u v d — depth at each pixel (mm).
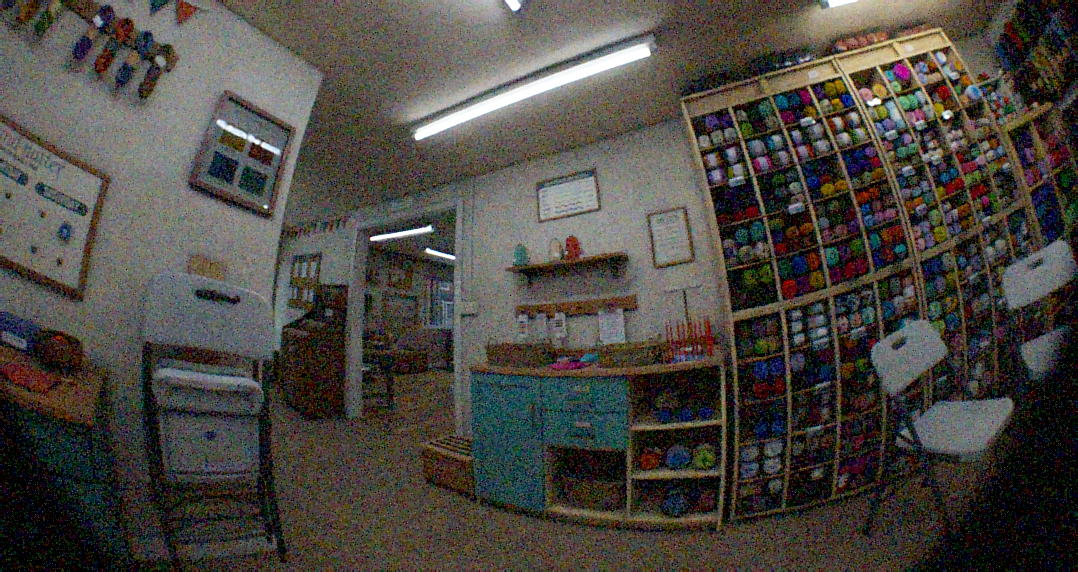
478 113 1821
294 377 2413
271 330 806
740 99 1529
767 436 881
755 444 879
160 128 760
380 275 6046
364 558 631
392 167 2592
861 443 582
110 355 393
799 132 1282
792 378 920
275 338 3656
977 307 427
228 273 914
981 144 585
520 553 798
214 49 995
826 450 673
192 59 898
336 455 1595
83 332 330
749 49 1446
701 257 1668
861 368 737
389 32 1366
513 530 986
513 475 1243
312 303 3187
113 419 296
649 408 1357
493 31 1410
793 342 996
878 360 578
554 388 1368
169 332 518
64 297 302
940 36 834
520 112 1984
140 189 660
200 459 413
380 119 1980
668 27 1371
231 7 1053
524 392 1428
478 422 1457
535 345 1788
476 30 1400
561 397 1333
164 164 763
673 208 1846
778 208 1248
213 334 650
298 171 2607
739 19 1277
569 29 1407
